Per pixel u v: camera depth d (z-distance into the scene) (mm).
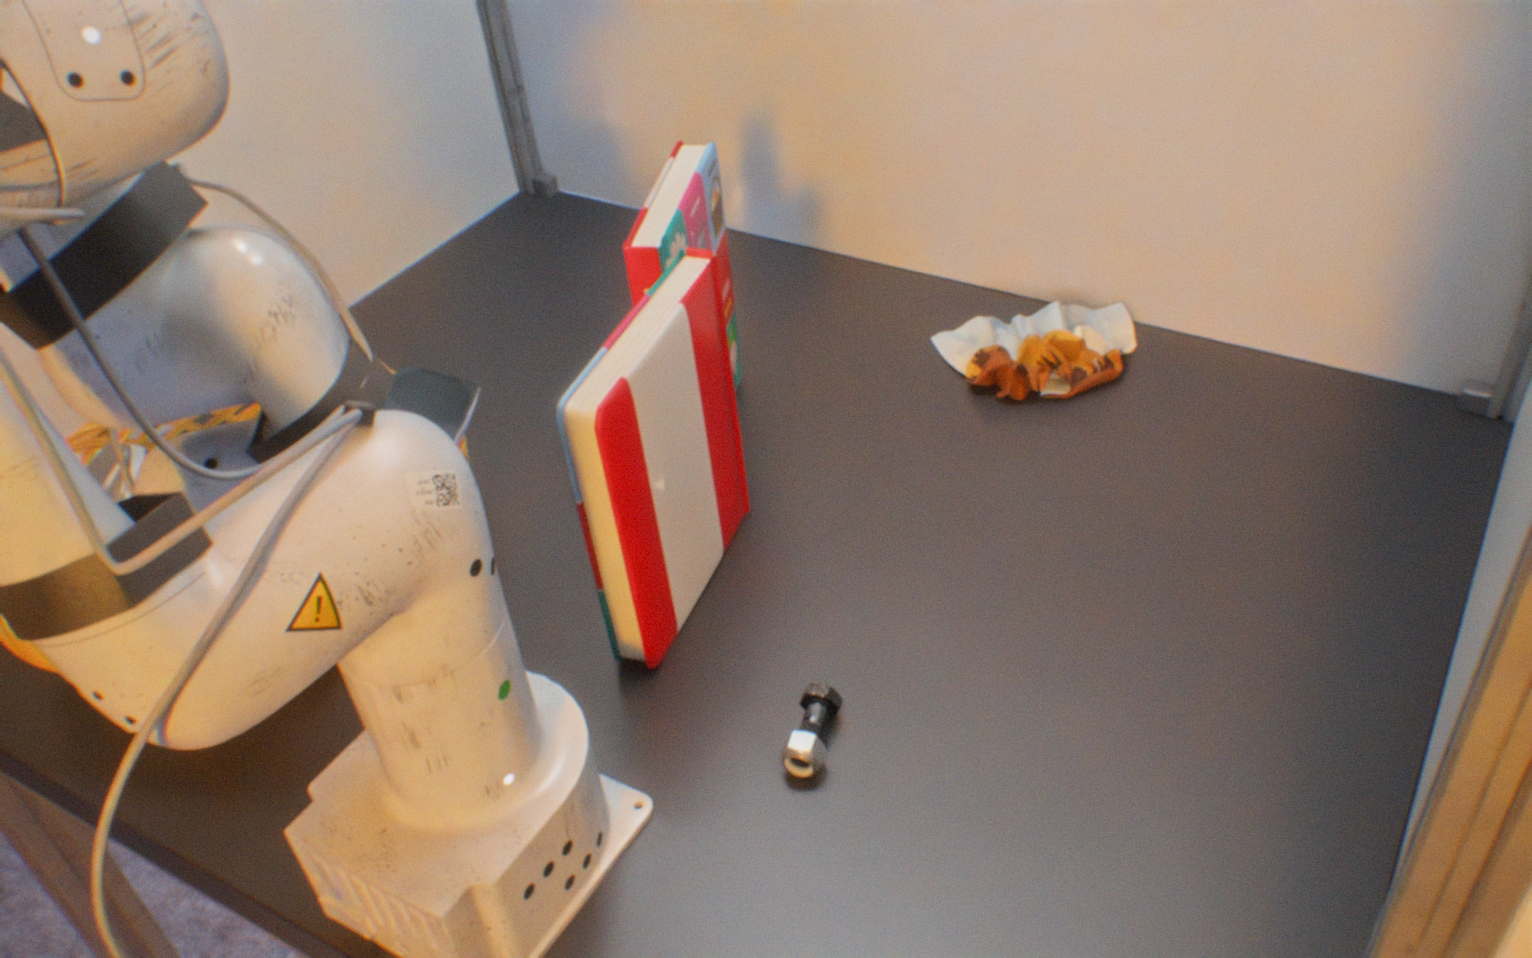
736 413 869
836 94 1094
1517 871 240
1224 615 818
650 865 705
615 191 1290
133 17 460
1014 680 789
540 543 913
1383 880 670
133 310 564
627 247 807
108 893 1063
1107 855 692
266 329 582
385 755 622
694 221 870
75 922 1072
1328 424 957
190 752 788
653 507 761
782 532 905
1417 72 857
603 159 1273
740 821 723
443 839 636
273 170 1068
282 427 606
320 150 1103
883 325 1098
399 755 614
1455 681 672
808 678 801
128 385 579
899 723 769
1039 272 1096
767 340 1092
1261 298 1007
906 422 993
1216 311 1034
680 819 727
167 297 570
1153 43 933
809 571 874
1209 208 986
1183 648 800
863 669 803
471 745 615
